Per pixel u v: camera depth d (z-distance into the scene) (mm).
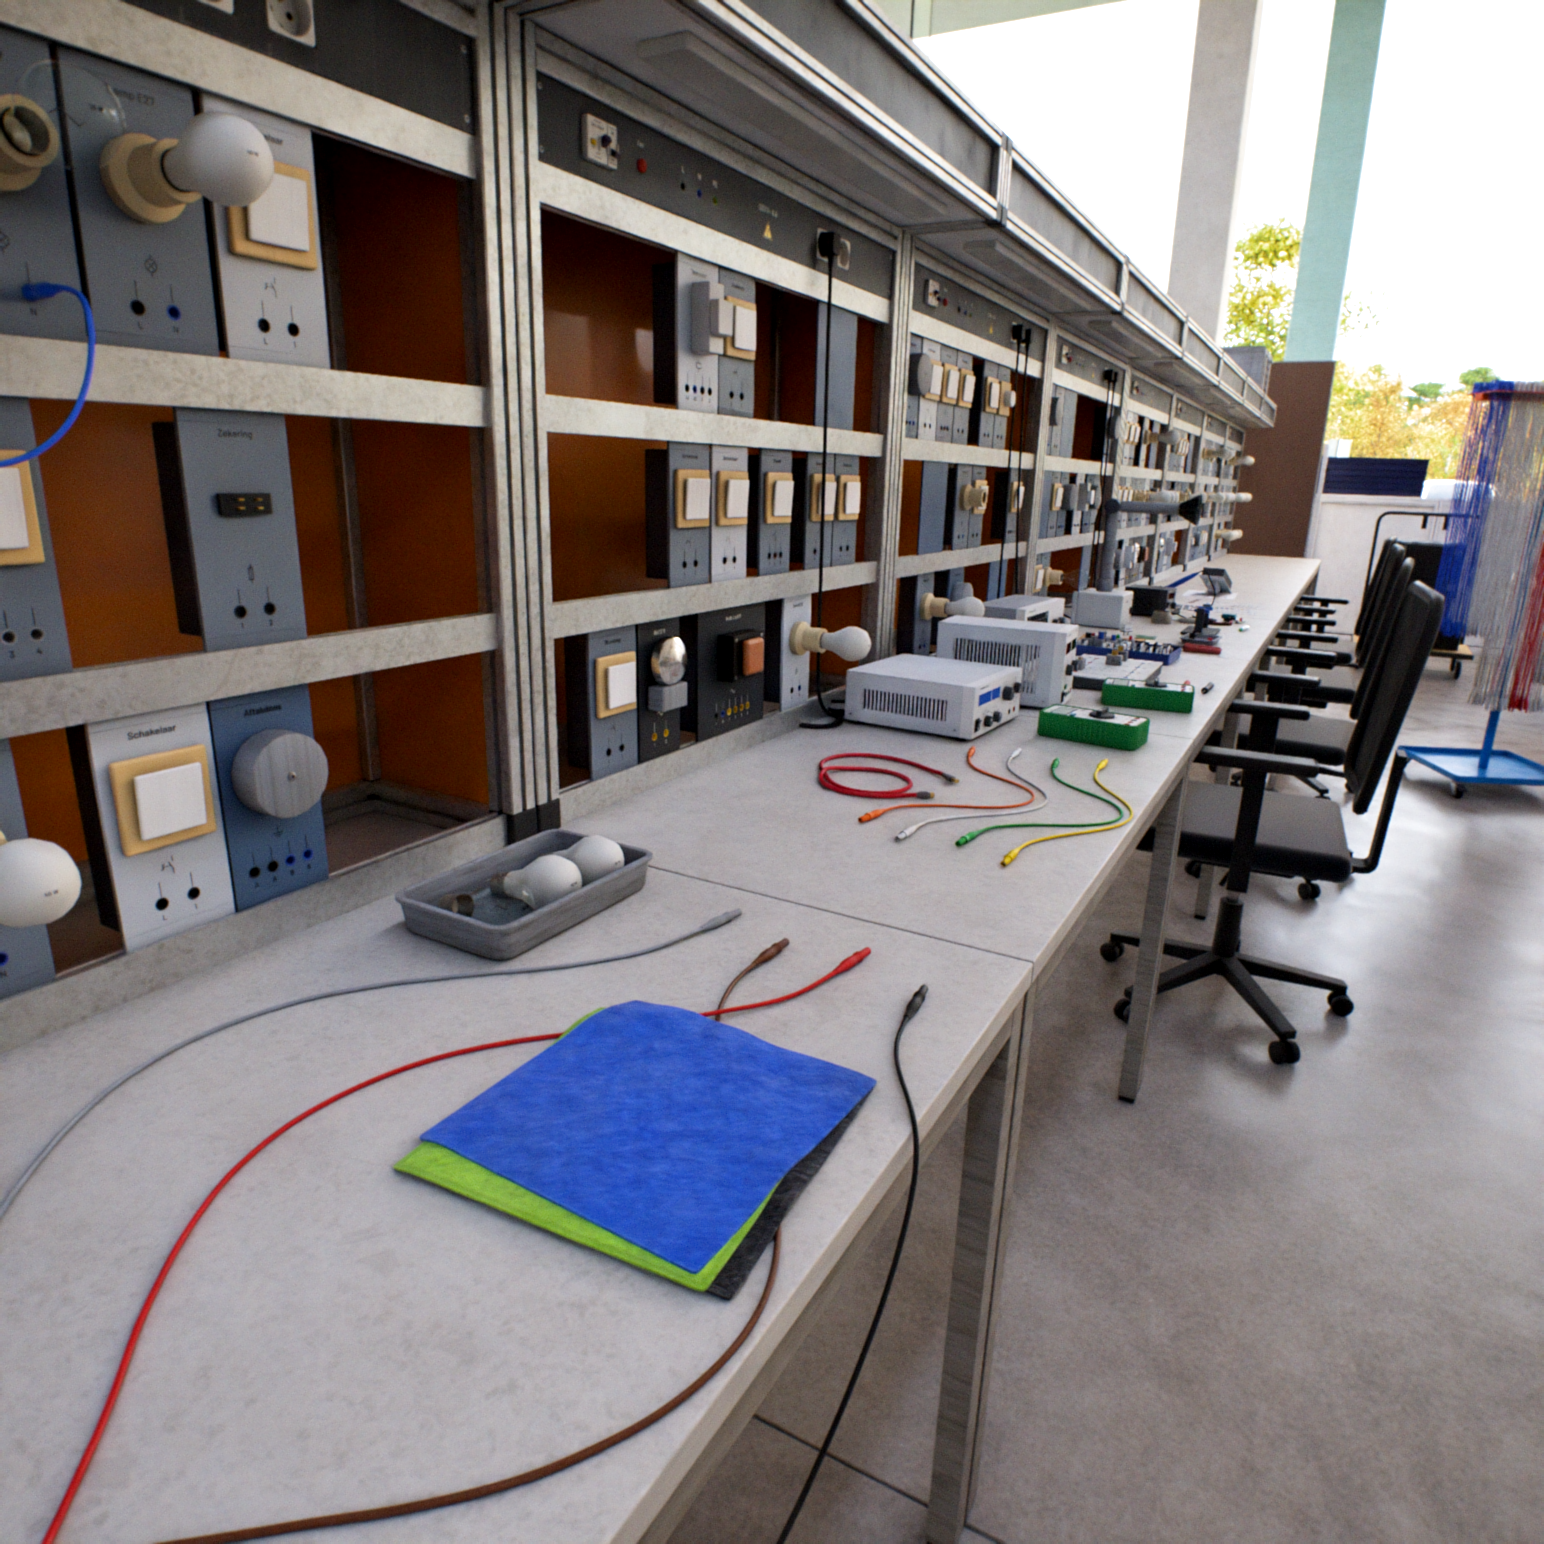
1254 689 3965
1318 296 9630
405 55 916
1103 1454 1275
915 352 2031
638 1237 586
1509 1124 1970
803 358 2003
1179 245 8312
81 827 1025
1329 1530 1180
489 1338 523
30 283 700
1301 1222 1695
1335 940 2780
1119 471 3753
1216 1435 1303
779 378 2034
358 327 1162
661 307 1361
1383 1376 1394
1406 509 8044
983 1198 1001
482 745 1222
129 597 1030
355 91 881
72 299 725
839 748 1702
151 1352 506
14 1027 764
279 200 831
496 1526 427
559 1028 821
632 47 1093
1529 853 3504
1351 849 3500
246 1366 500
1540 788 4307
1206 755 2016
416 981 885
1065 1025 2309
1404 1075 2135
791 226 1535
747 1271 568
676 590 1434
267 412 872
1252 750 2528
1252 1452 1279
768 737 1740
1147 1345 1443
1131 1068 1999
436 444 1144
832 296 1684
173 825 844
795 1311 567
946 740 1774
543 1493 442
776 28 1116
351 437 1208
